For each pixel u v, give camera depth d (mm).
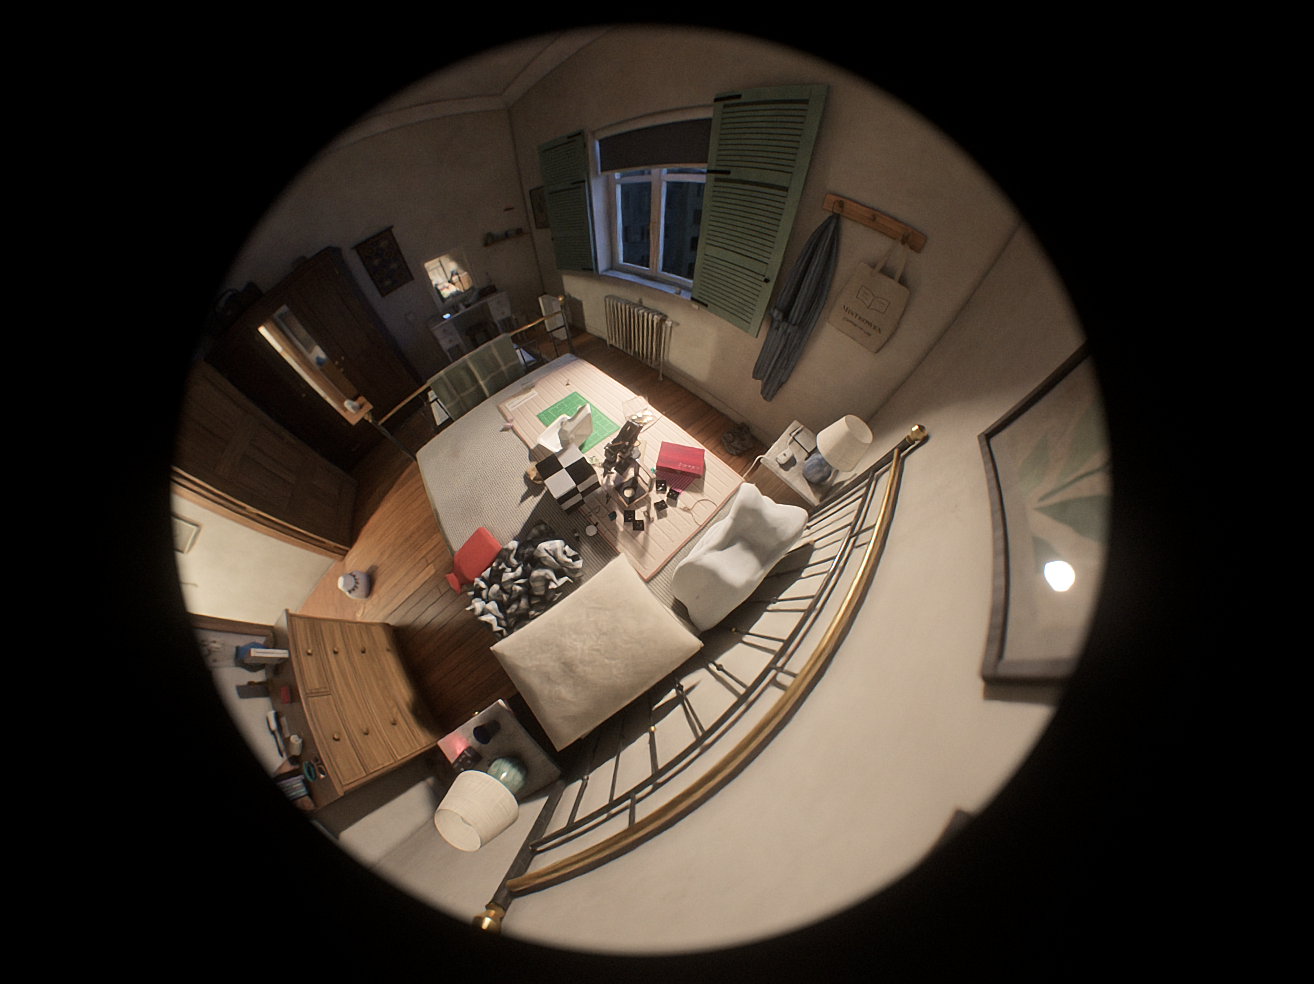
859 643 267
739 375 1712
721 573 749
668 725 505
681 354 2007
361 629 852
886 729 117
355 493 1674
